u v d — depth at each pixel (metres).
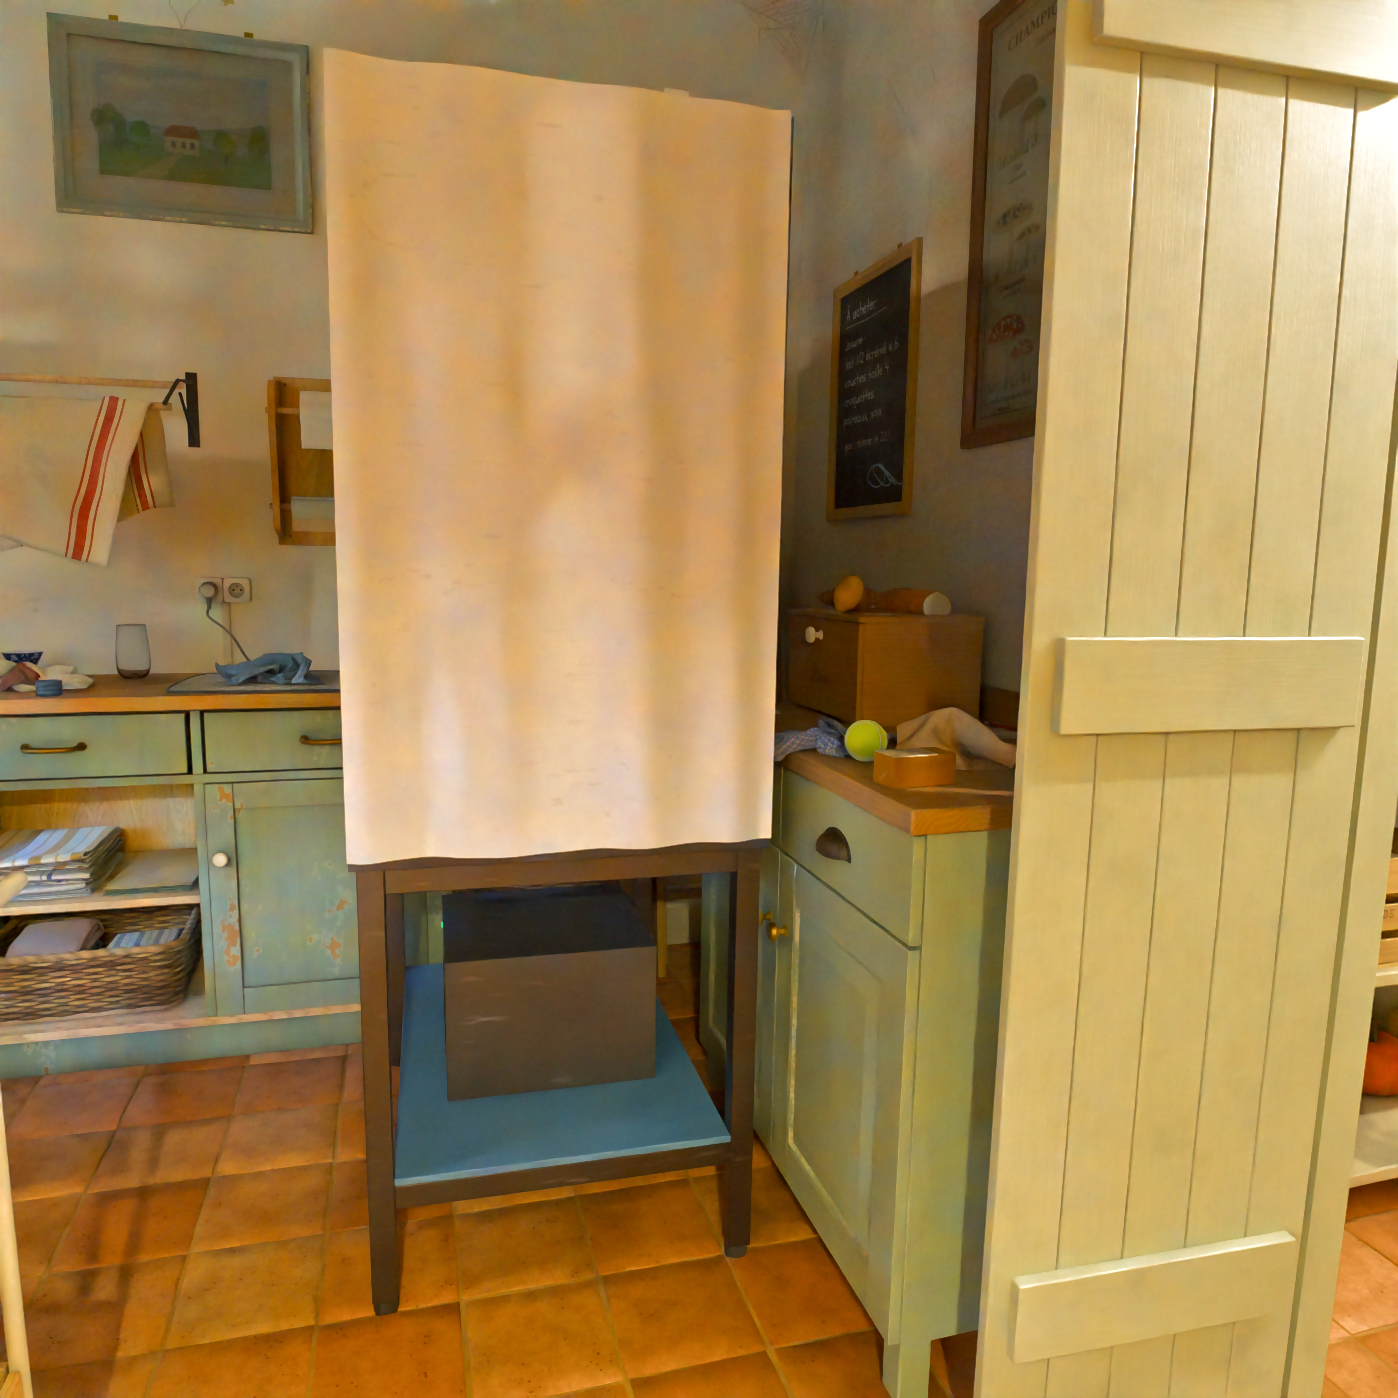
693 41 2.777
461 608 1.410
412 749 1.436
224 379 2.573
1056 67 1.044
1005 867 1.318
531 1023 1.776
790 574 3.070
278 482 2.534
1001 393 1.959
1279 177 1.105
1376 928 1.309
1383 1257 1.712
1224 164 1.087
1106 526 1.115
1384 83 1.098
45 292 2.438
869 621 1.866
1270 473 1.153
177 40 2.425
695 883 3.123
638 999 1.821
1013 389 1.920
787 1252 1.719
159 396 2.538
